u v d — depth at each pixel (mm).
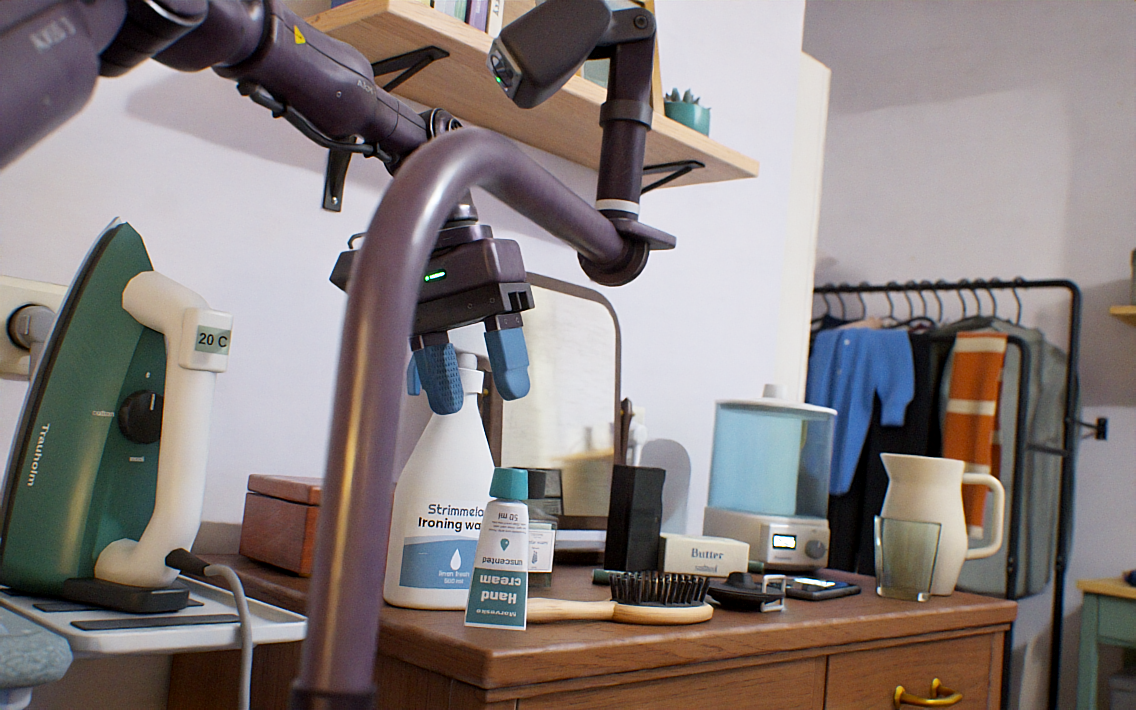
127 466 746
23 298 909
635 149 671
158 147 1008
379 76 1148
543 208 532
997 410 2721
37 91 384
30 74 381
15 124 370
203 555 1001
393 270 393
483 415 1191
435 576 822
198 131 1036
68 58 406
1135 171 3137
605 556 1204
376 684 786
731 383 1688
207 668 950
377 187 1190
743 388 1712
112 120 976
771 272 1766
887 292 3303
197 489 709
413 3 985
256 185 1082
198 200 1037
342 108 661
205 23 541
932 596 1293
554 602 821
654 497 1239
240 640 656
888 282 3308
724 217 1668
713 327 1651
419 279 403
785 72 1789
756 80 1727
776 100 1771
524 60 643
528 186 504
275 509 963
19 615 642
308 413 1130
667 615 861
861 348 2952
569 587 1038
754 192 1727
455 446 839
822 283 3807
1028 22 3416
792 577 1246
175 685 985
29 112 379
